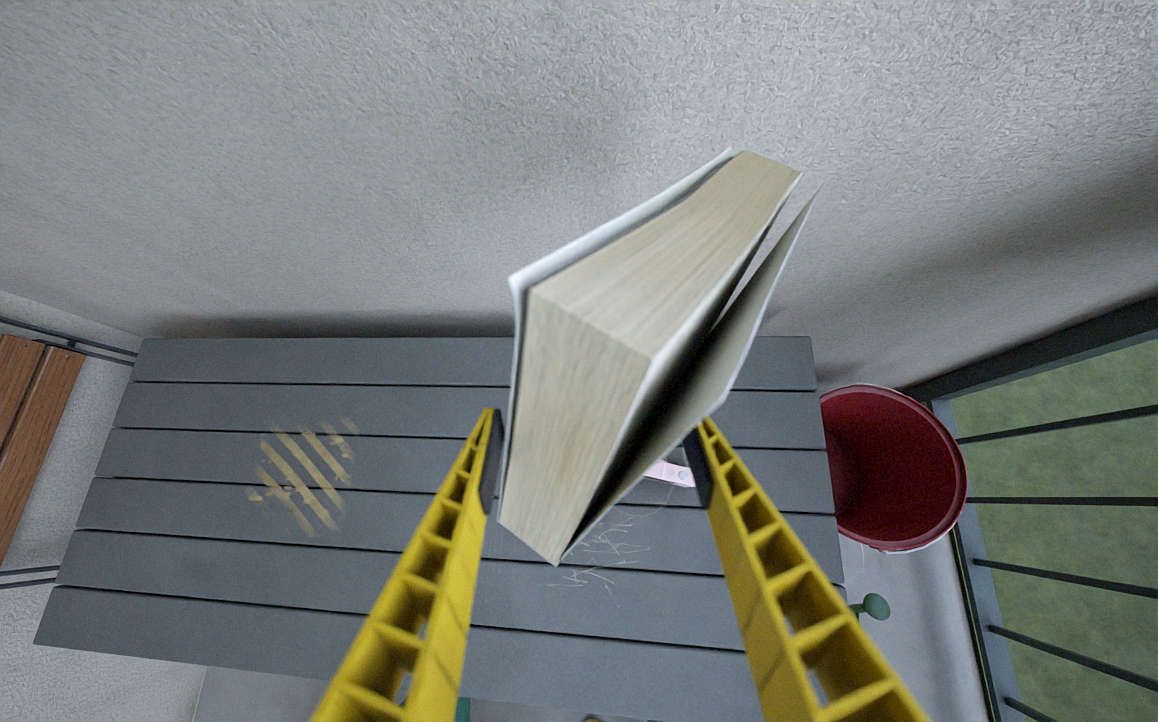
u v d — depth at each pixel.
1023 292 0.554
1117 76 0.280
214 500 0.619
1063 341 0.648
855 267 0.516
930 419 0.780
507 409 0.602
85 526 0.635
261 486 0.618
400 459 0.601
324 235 0.504
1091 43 0.261
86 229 0.517
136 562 0.607
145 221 0.494
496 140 0.355
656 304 0.096
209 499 0.621
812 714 0.062
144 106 0.339
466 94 0.315
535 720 0.938
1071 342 0.636
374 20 0.268
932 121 0.318
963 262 0.494
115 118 0.352
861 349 0.779
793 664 0.068
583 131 0.342
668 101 0.313
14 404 0.685
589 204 0.428
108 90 0.327
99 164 0.406
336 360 0.664
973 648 0.884
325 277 0.607
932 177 0.371
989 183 0.375
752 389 0.569
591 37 0.272
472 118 0.335
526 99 0.317
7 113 0.353
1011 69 0.279
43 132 0.371
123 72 0.311
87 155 0.395
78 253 0.575
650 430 0.167
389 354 0.654
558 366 0.099
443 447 0.598
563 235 0.481
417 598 0.090
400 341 0.659
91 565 0.614
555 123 0.336
